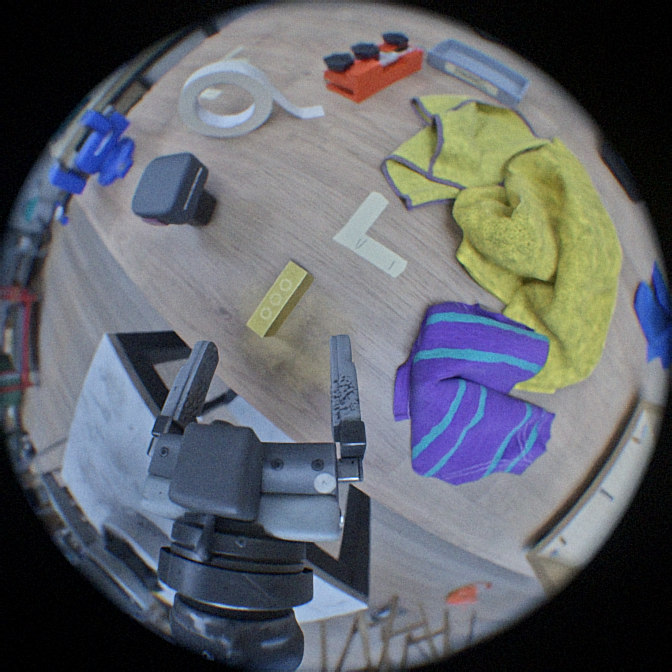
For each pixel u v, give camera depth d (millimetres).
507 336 150
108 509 234
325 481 75
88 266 1368
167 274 228
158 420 99
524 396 183
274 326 194
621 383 159
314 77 193
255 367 217
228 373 221
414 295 195
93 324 1371
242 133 208
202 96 215
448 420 168
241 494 58
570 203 110
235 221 214
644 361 148
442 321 167
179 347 314
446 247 188
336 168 198
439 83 173
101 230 246
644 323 144
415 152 176
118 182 240
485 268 177
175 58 577
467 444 181
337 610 185
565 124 147
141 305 1273
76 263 1404
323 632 912
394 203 193
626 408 157
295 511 67
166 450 82
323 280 205
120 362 204
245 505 57
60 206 194
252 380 218
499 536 190
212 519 57
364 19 172
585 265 110
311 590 56
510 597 1003
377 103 187
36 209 1192
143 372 227
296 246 206
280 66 197
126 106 910
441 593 1094
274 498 70
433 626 1115
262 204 209
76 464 241
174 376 1254
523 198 120
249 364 218
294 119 200
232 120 191
